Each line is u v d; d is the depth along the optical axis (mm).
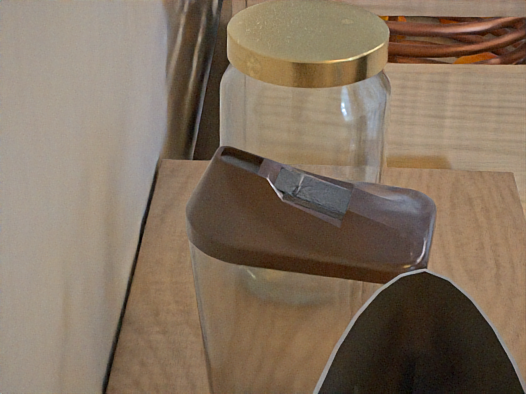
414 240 517
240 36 647
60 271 518
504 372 259
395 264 504
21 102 435
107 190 637
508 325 687
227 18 1322
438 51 933
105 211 633
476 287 719
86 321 587
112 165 650
